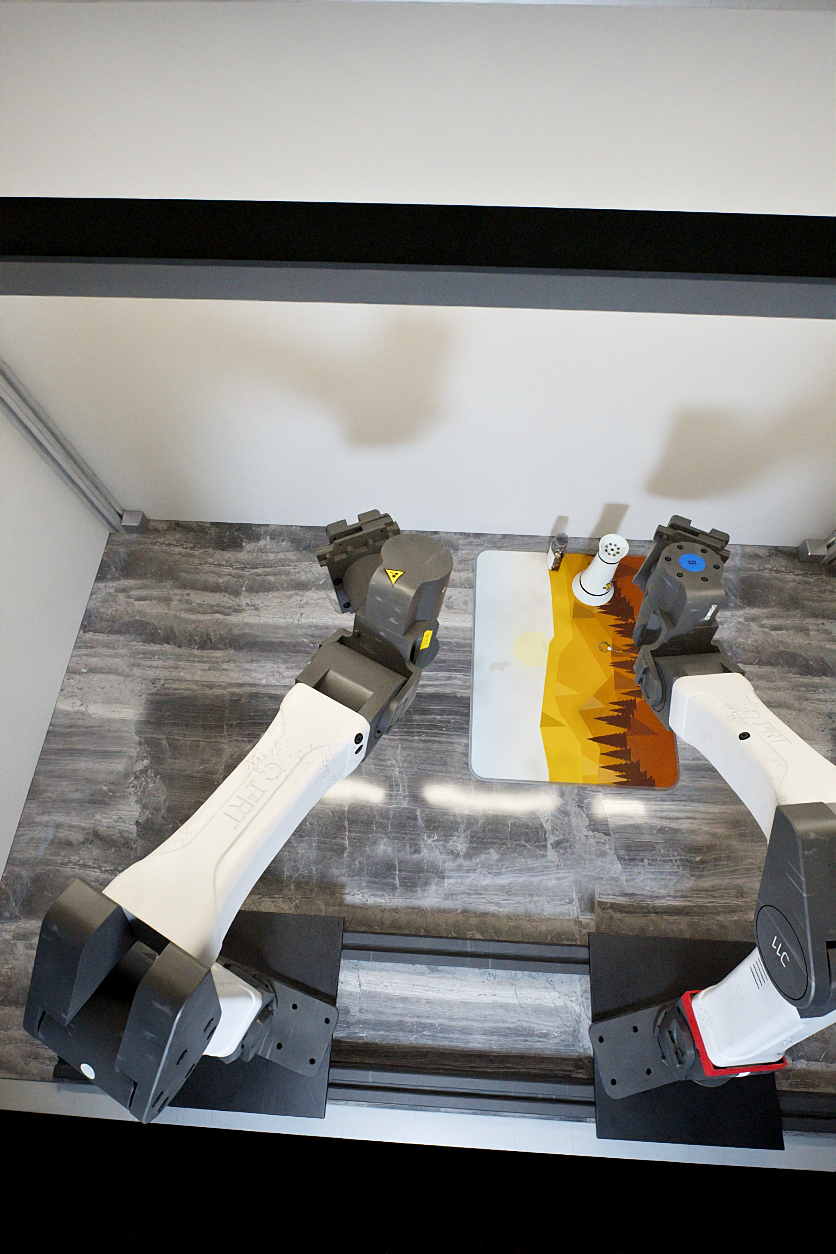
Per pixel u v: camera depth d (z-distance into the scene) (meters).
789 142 0.452
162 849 0.344
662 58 0.411
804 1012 0.378
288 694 0.435
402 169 0.486
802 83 0.419
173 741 0.840
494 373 0.673
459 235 0.210
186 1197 1.249
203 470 0.863
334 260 0.205
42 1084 0.683
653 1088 0.644
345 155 0.479
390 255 0.206
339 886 0.762
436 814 0.797
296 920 0.714
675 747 0.825
